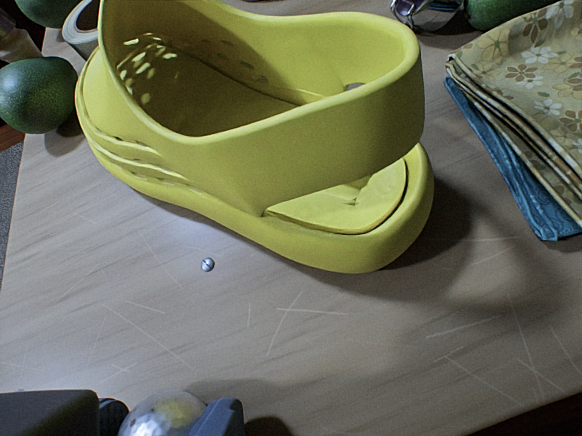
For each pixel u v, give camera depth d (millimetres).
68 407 55
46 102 223
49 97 224
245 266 163
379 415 121
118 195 206
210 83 196
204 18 138
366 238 114
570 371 112
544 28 144
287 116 74
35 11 304
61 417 53
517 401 111
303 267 156
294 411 129
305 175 91
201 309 158
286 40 126
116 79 112
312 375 134
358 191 136
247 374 140
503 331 123
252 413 132
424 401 119
